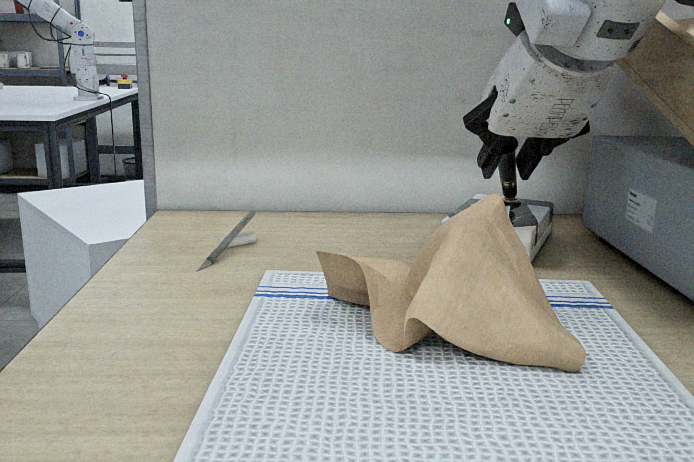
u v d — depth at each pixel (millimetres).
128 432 382
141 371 453
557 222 864
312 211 892
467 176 891
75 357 470
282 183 885
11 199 4672
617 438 381
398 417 398
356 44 839
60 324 524
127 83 3922
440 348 490
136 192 2196
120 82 3916
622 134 884
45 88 3847
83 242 1662
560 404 416
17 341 2501
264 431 381
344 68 847
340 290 537
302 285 611
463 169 889
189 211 878
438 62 849
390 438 377
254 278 635
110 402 413
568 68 580
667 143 721
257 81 847
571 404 416
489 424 393
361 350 484
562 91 613
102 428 386
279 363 462
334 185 888
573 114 644
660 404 419
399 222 847
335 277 518
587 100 630
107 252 1667
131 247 721
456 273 475
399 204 898
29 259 2154
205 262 666
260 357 470
